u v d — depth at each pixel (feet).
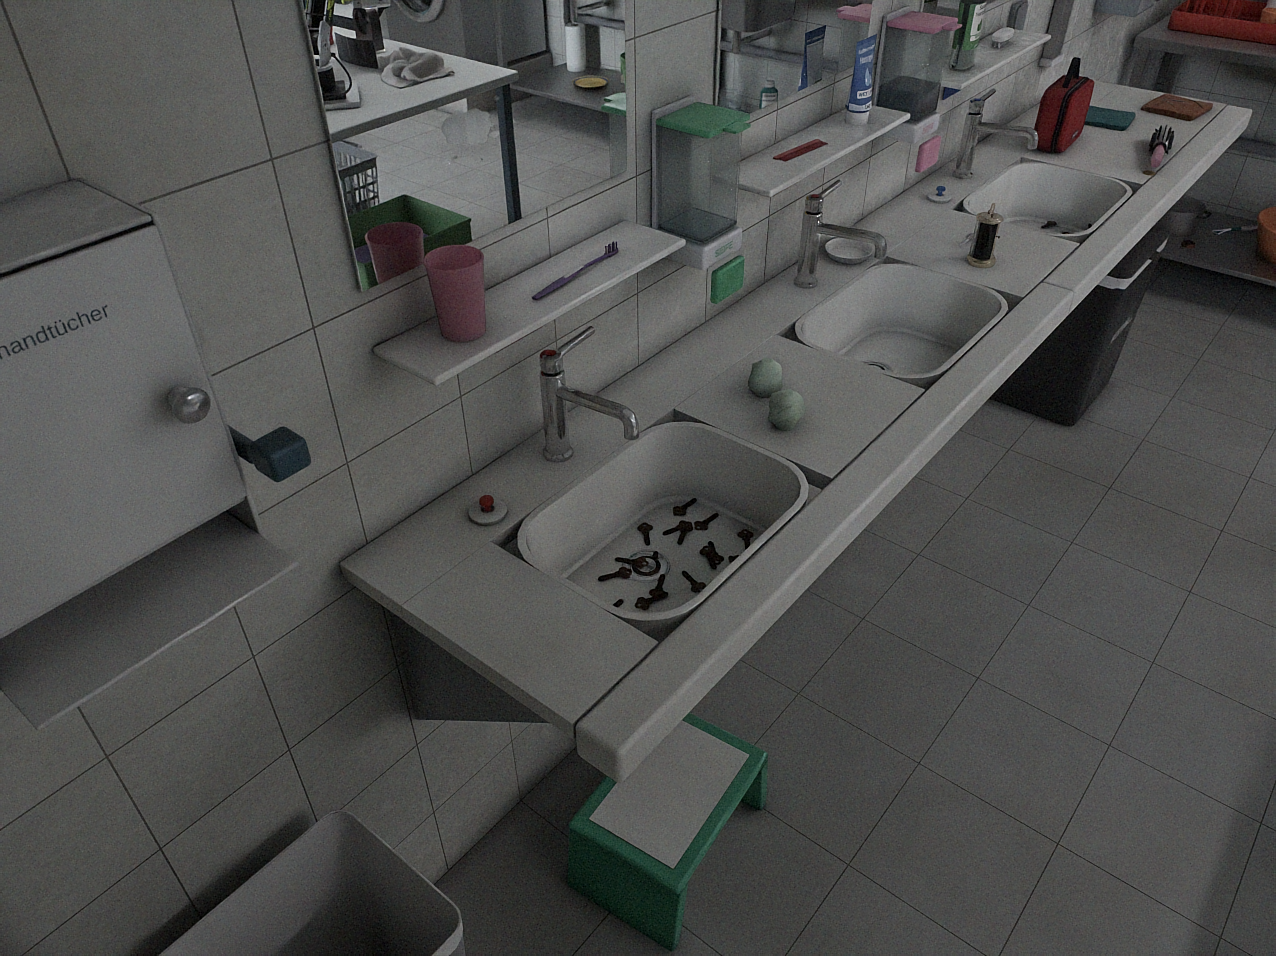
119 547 2.945
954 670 7.450
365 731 4.980
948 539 8.619
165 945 4.449
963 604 7.995
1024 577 8.234
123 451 2.833
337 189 3.585
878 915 5.948
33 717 2.766
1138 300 9.741
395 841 5.599
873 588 8.151
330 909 4.958
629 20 4.441
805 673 7.442
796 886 6.100
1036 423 9.994
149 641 2.988
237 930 4.473
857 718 7.106
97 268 2.570
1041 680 7.364
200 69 3.028
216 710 4.128
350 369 3.968
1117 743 6.911
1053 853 6.256
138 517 2.956
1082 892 6.049
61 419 2.653
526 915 5.972
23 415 2.570
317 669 4.517
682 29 4.757
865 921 5.919
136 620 3.058
